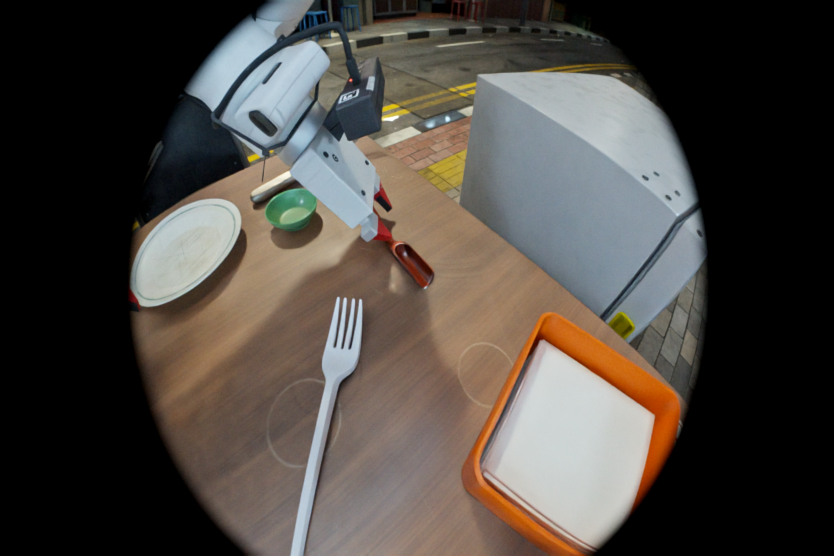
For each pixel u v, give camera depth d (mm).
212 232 341
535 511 141
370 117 193
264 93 167
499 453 160
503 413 199
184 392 219
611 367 186
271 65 186
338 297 262
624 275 314
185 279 292
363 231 288
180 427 200
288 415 216
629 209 284
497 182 499
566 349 207
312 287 296
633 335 322
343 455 201
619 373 184
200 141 656
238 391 225
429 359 250
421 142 2111
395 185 416
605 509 138
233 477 184
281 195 362
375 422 217
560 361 197
